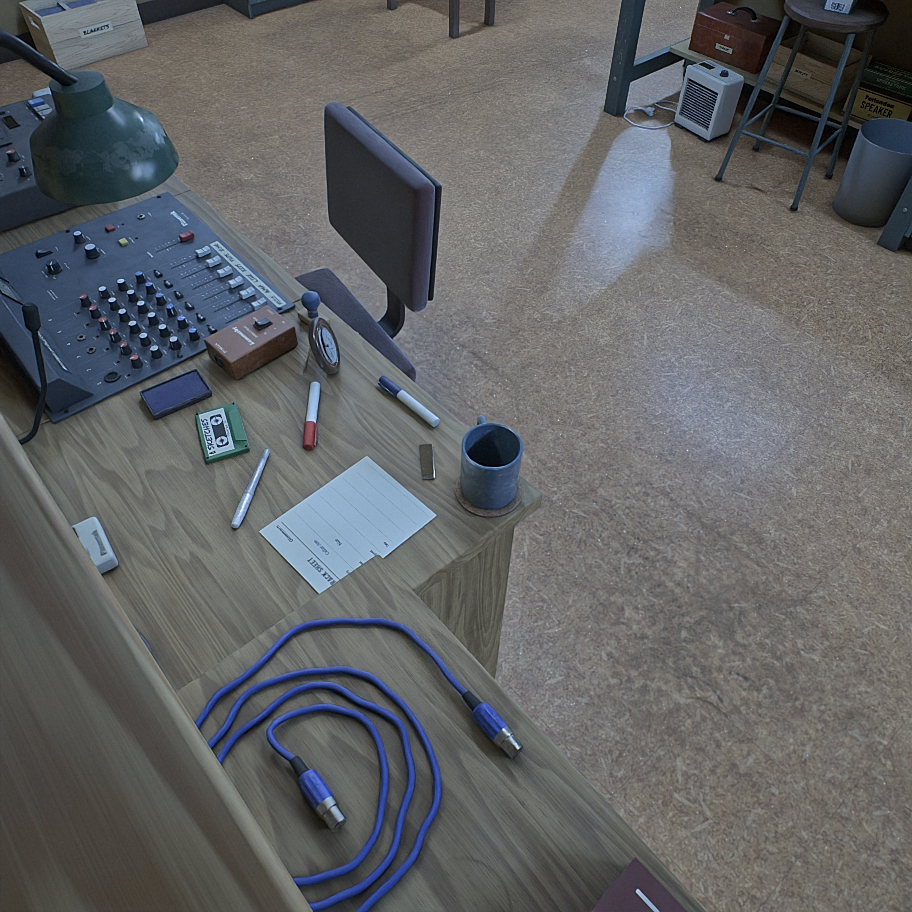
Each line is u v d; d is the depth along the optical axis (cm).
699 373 227.0
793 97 300.4
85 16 350.8
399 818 62.3
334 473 106.9
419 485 105.6
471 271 258.9
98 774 15.4
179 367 120.8
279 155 308.7
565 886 59.7
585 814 63.1
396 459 108.7
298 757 64.8
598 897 59.2
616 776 151.2
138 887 14.1
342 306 173.3
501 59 370.3
